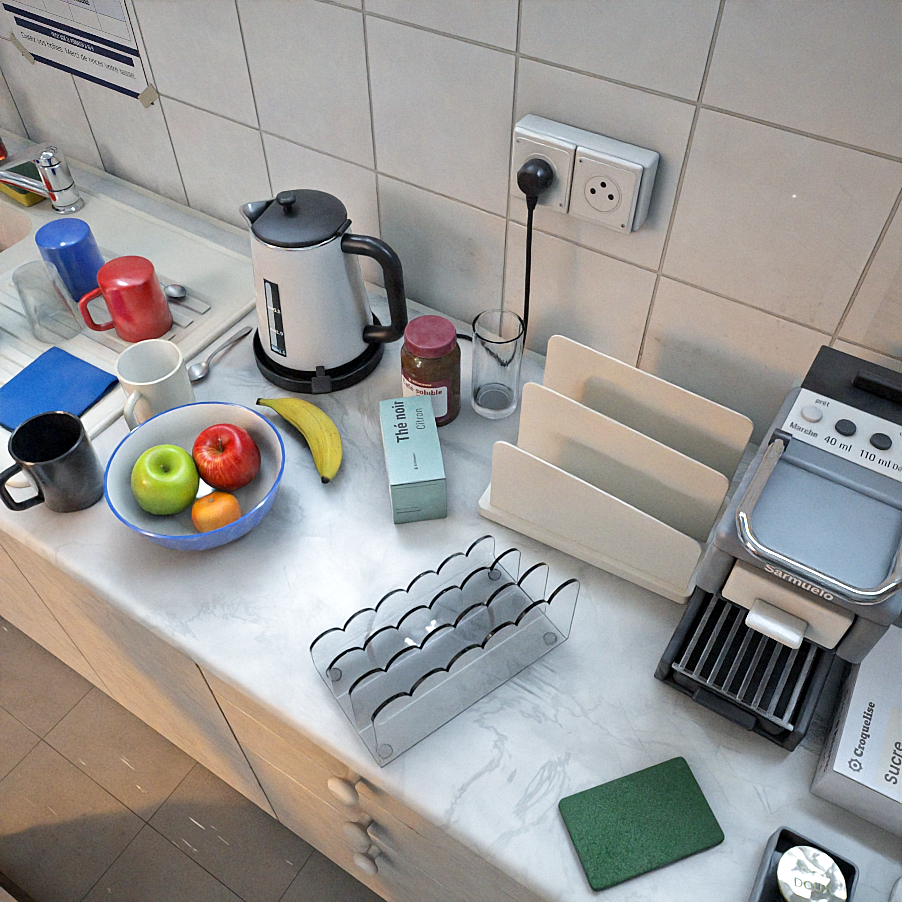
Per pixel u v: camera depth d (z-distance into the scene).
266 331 1.066
